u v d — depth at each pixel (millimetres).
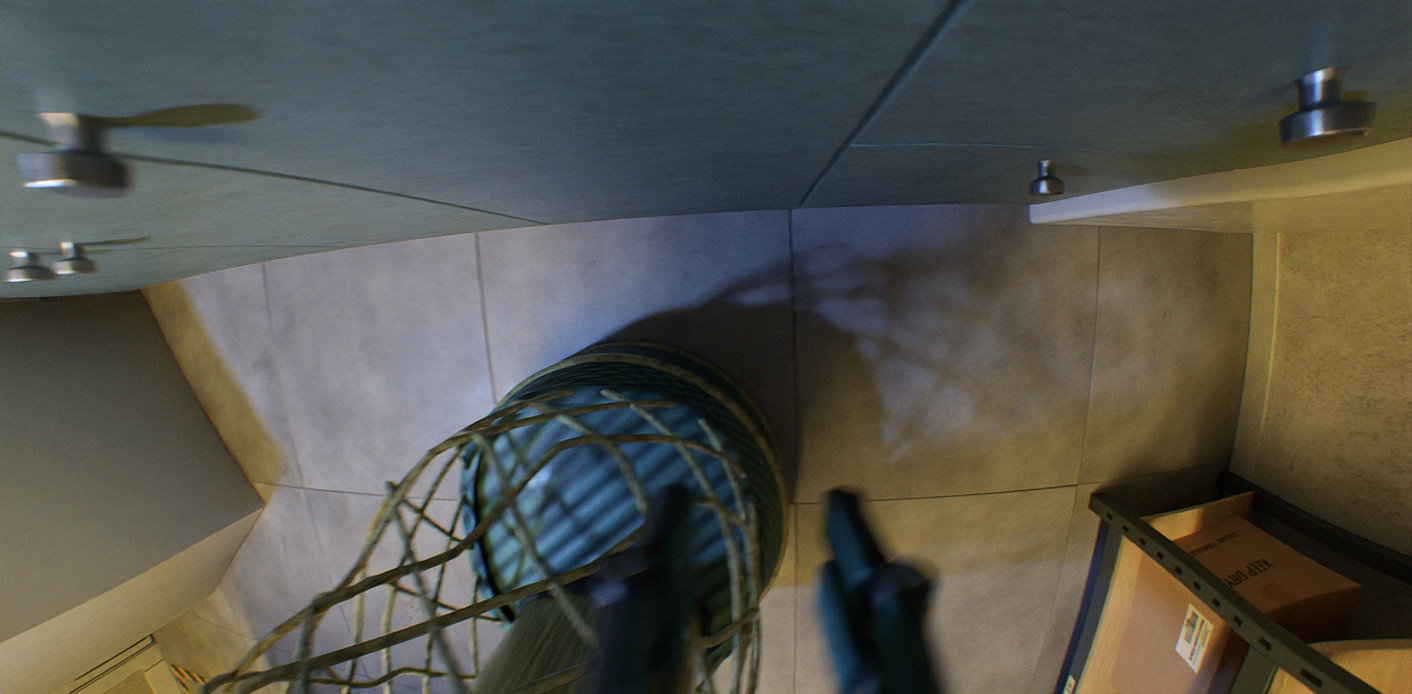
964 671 921
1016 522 854
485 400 889
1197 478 810
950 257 782
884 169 414
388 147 249
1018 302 785
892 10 142
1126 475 821
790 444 859
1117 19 125
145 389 828
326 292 879
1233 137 217
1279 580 496
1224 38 112
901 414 834
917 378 821
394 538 967
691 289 824
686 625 135
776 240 800
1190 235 732
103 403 714
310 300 886
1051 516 846
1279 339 660
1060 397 807
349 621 1032
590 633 291
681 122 262
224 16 91
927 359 814
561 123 248
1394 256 448
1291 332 626
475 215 552
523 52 161
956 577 882
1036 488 841
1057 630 891
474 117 223
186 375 956
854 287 803
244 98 144
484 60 163
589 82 196
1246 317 743
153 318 932
